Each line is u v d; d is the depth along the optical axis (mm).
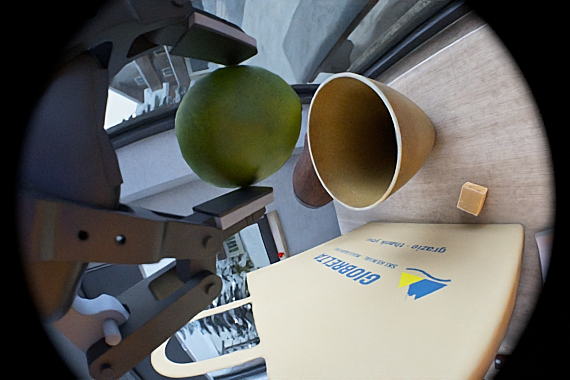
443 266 123
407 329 83
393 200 299
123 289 681
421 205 241
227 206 68
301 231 916
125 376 559
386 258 191
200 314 182
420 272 134
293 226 903
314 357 90
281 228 863
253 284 244
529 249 81
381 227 313
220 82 61
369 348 82
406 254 179
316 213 941
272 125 71
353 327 107
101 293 630
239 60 70
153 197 698
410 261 160
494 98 90
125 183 512
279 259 1088
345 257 242
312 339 108
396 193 287
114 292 660
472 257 108
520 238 80
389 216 319
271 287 219
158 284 57
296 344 107
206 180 85
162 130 540
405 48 362
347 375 69
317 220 943
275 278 246
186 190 747
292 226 901
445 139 171
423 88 171
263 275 270
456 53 105
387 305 115
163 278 59
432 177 209
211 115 61
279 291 202
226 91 60
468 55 94
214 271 65
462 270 103
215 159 71
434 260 139
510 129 86
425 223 240
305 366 84
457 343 52
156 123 495
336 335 105
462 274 99
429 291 105
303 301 166
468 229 154
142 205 680
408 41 331
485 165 128
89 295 599
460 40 91
